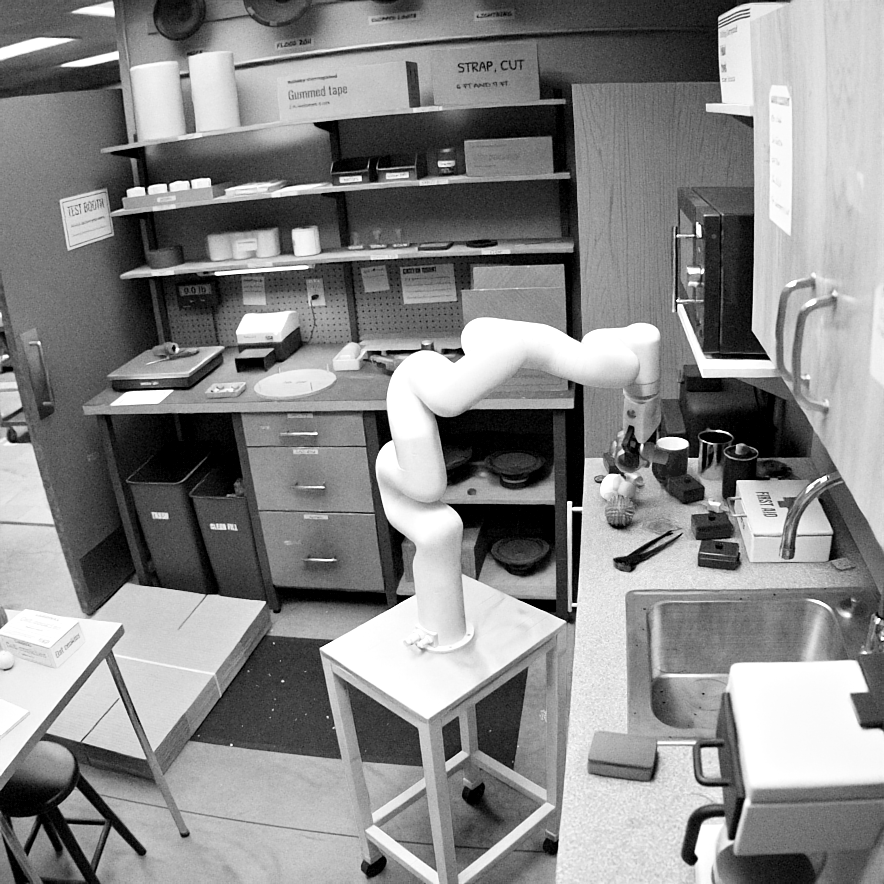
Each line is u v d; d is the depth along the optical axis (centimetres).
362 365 303.0
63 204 291.6
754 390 204.0
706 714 143.7
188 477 307.5
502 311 255.1
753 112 118.8
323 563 301.7
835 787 67.3
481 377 139.1
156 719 244.6
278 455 286.7
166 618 297.8
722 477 194.3
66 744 237.2
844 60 70.7
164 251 313.1
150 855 204.1
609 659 136.5
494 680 158.2
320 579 304.9
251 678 279.0
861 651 127.9
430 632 164.1
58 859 201.0
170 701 252.9
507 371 140.5
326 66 296.2
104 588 328.1
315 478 287.8
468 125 297.1
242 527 307.0
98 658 174.2
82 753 236.7
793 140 95.3
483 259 312.8
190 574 321.0
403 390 148.1
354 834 211.2
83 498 314.9
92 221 309.4
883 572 142.2
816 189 86.8
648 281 238.7
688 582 155.6
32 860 199.9
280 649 294.5
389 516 163.5
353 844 207.8
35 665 169.7
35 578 350.6
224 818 217.9
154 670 268.5
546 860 197.8
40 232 281.3
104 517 328.3
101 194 313.0
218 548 313.6
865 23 63.0
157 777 200.7
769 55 103.1
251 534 308.3
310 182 316.0
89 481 318.4
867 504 72.5
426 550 155.6
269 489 293.0
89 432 317.4
